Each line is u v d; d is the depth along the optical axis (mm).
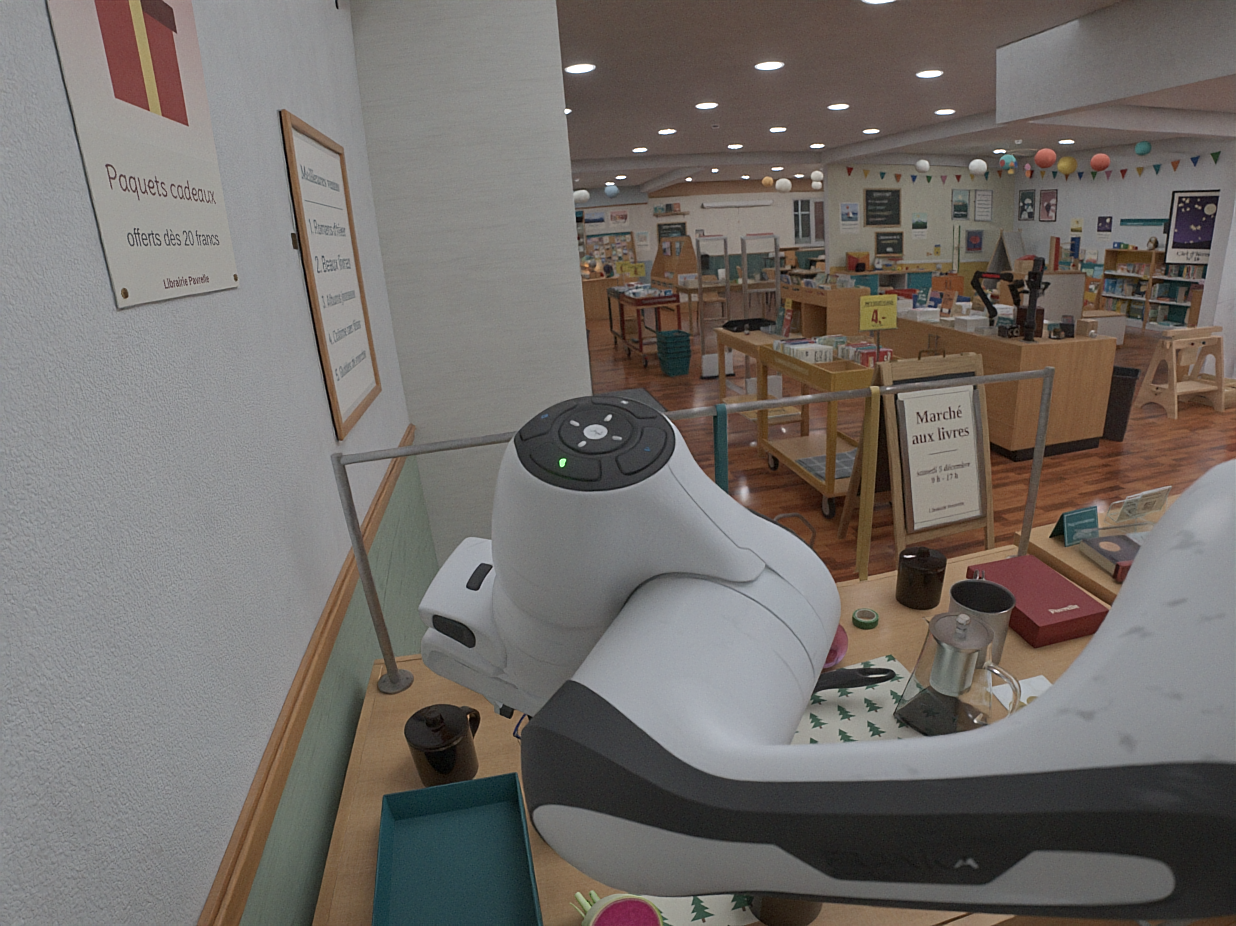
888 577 1180
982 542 3017
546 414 286
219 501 662
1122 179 8556
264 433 819
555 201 1861
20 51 377
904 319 4904
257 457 786
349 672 1033
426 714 783
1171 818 116
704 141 8487
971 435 2709
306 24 1137
